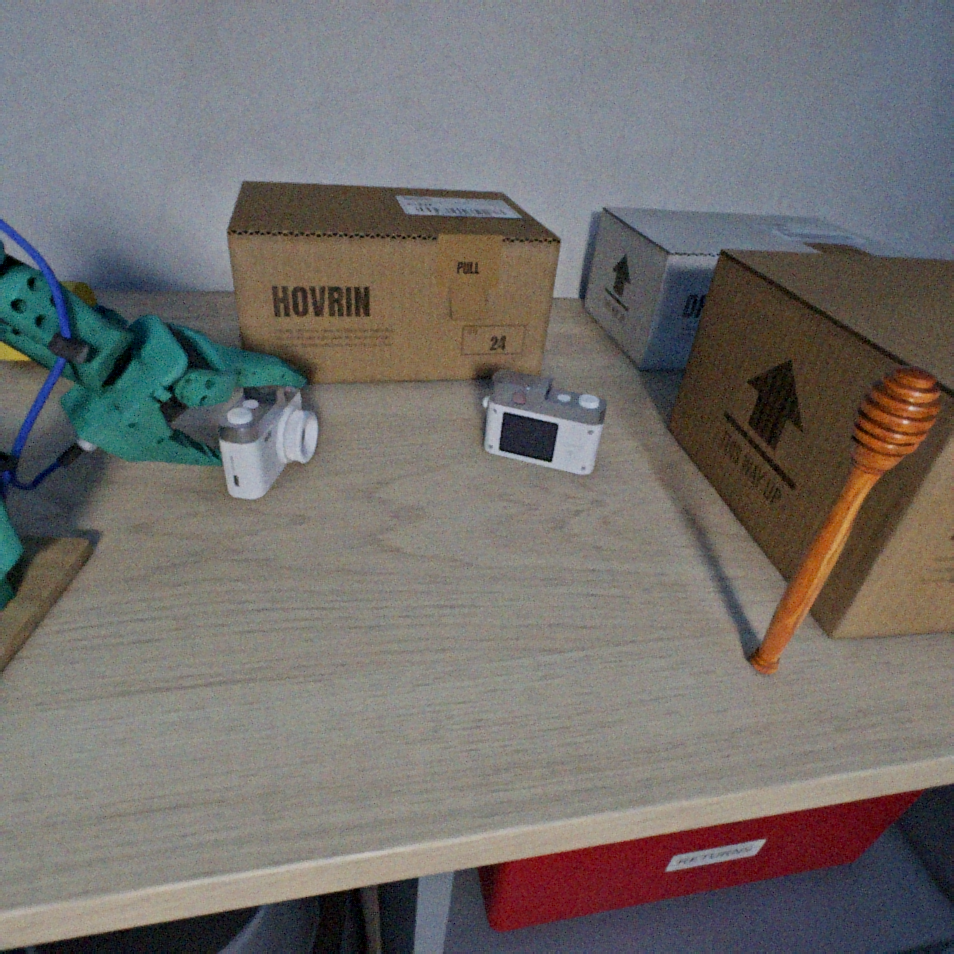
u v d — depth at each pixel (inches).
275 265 17.98
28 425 10.24
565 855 19.51
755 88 26.63
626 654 12.21
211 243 25.97
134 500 14.81
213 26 22.01
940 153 29.89
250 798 9.35
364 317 19.45
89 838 8.72
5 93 21.96
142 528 14.03
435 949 14.57
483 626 12.50
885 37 26.48
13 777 9.31
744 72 26.19
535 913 21.91
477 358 21.13
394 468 16.80
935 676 12.40
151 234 25.35
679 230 23.67
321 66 23.27
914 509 11.03
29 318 9.43
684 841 20.69
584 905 22.37
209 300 25.68
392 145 25.21
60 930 8.37
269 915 25.70
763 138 27.88
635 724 10.94
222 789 9.42
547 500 16.18
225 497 15.19
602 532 15.28
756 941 22.82
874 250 23.58
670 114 26.57
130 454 12.91
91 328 10.31
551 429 16.79
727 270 16.41
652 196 28.40
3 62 21.48
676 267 21.28
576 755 10.36
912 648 12.97
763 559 14.95
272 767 9.77
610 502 16.34
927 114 28.70
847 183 29.84
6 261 9.32
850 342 12.27
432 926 13.78
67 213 24.37
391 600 12.87
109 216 24.70
